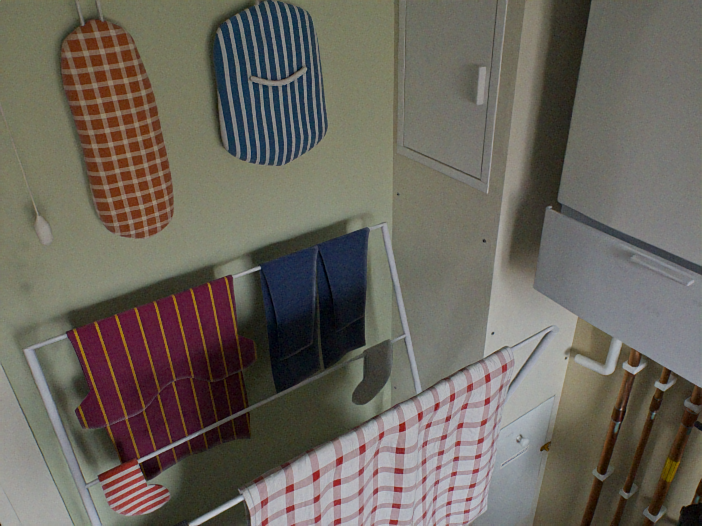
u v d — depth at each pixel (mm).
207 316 973
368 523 761
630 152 756
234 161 994
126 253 953
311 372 1206
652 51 692
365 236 1106
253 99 899
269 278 1015
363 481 703
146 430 1021
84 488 890
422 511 820
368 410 1514
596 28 750
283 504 645
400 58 1069
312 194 1117
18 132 792
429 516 854
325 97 1042
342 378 1399
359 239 1100
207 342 990
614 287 821
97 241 917
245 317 1151
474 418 787
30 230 854
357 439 671
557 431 1484
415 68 1045
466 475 853
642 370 1206
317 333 1167
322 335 1177
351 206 1186
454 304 1175
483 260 1058
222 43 849
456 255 1119
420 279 1249
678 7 652
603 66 756
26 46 755
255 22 860
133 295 992
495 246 1019
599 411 1342
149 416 1014
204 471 1267
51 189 846
